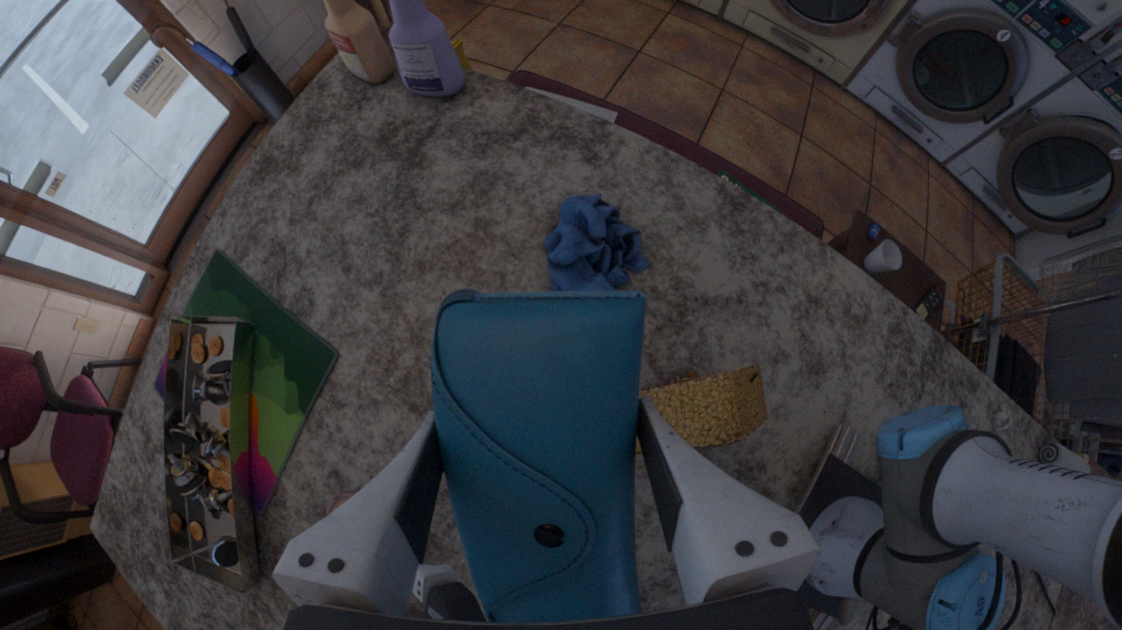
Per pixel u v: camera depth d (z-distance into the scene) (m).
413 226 0.489
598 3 1.753
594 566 0.133
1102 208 0.790
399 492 0.103
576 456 0.126
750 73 1.638
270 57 1.377
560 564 0.130
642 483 0.419
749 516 0.082
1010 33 0.755
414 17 0.384
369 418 0.438
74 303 0.937
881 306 0.456
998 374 0.813
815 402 0.432
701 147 1.051
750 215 0.486
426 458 0.125
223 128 1.441
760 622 0.054
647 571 0.394
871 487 0.369
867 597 0.251
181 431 0.382
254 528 0.402
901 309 0.455
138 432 0.427
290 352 0.452
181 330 0.433
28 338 0.773
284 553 0.076
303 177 0.513
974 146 1.279
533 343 0.127
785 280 0.466
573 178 0.499
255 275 0.481
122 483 0.406
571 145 0.511
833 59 1.505
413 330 0.460
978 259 1.415
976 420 0.410
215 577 0.347
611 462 0.128
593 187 0.496
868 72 1.433
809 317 0.455
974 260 1.414
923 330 0.447
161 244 1.380
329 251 0.485
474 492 0.132
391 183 0.504
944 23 0.923
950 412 0.217
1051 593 0.318
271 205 0.505
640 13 1.733
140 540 0.384
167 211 1.344
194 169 1.394
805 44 1.538
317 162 0.518
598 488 0.128
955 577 0.170
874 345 0.445
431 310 0.465
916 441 0.217
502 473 0.128
